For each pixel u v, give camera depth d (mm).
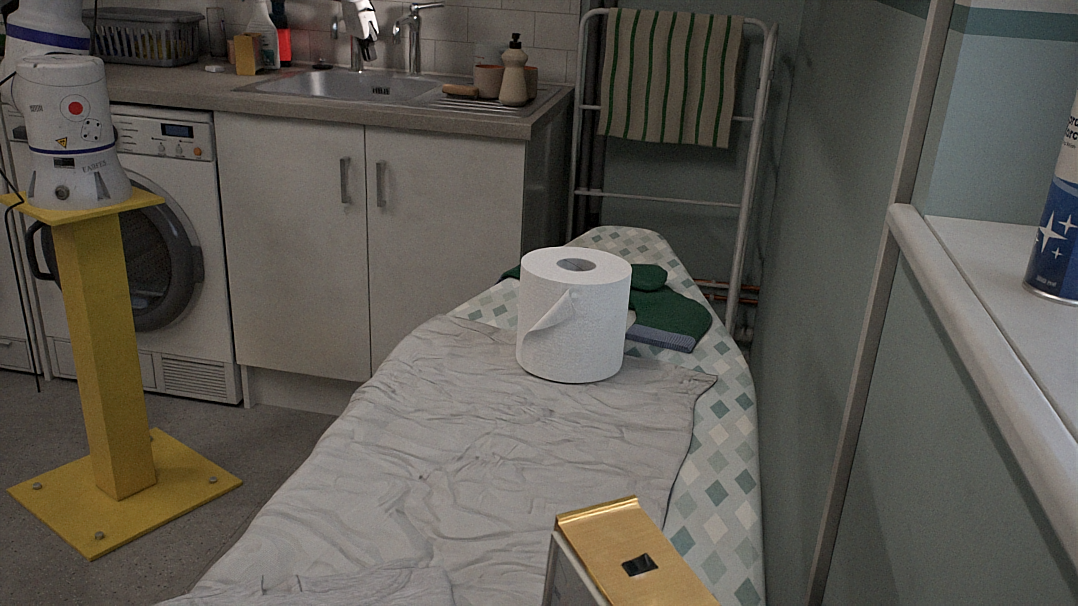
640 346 934
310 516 633
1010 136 765
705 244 2662
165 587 1826
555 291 810
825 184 1489
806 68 2073
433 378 838
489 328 950
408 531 624
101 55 2490
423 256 2200
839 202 1310
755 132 1927
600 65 2489
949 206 797
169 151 2227
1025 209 785
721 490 694
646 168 2611
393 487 672
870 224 1049
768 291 2342
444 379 837
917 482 713
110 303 1912
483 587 575
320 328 2340
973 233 755
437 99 2256
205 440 2349
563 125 2519
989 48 742
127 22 2432
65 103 1702
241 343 2410
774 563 1525
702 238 2657
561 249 893
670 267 1167
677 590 431
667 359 908
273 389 2514
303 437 2389
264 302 2345
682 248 2681
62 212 1744
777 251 2227
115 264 1897
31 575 1838
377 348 2328
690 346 929
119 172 1830
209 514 2058
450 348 896
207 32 2719
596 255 882
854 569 900
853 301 1096
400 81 2524
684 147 2566
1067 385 490
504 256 2156
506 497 668
